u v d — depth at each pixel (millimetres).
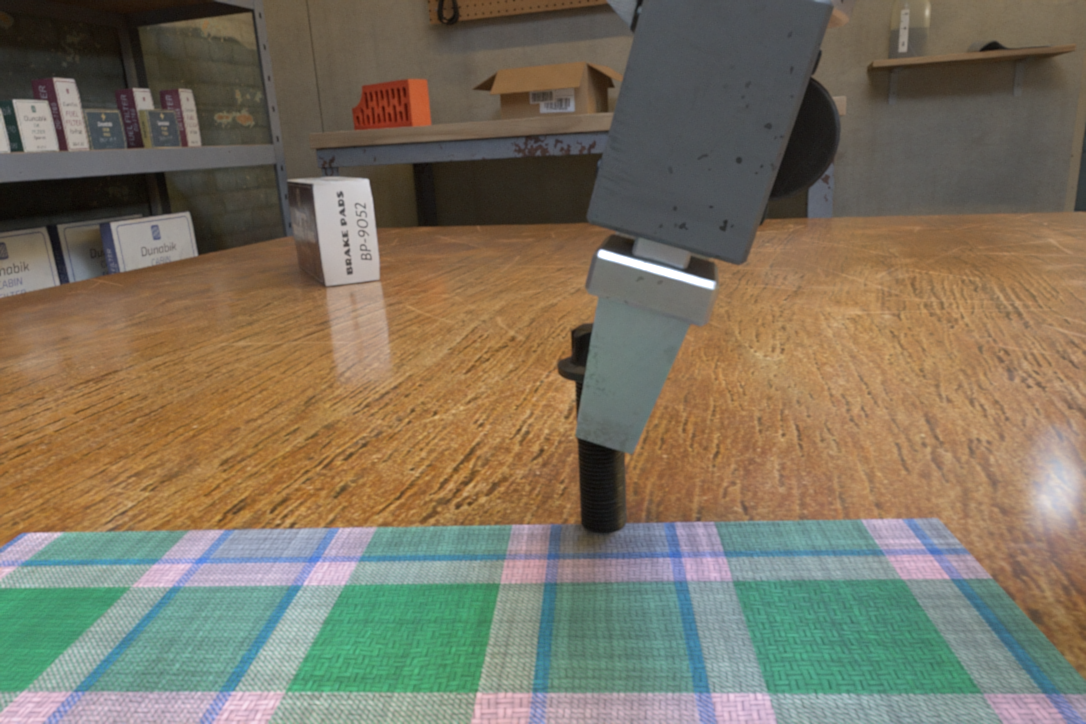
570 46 2352
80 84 2009
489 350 509
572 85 1997
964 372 409
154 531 282
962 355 439
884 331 499
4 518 303
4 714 191
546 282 744
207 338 592
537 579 236
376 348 532
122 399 449
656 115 186
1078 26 1949
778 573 232
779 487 290
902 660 191
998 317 517
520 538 261
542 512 282
